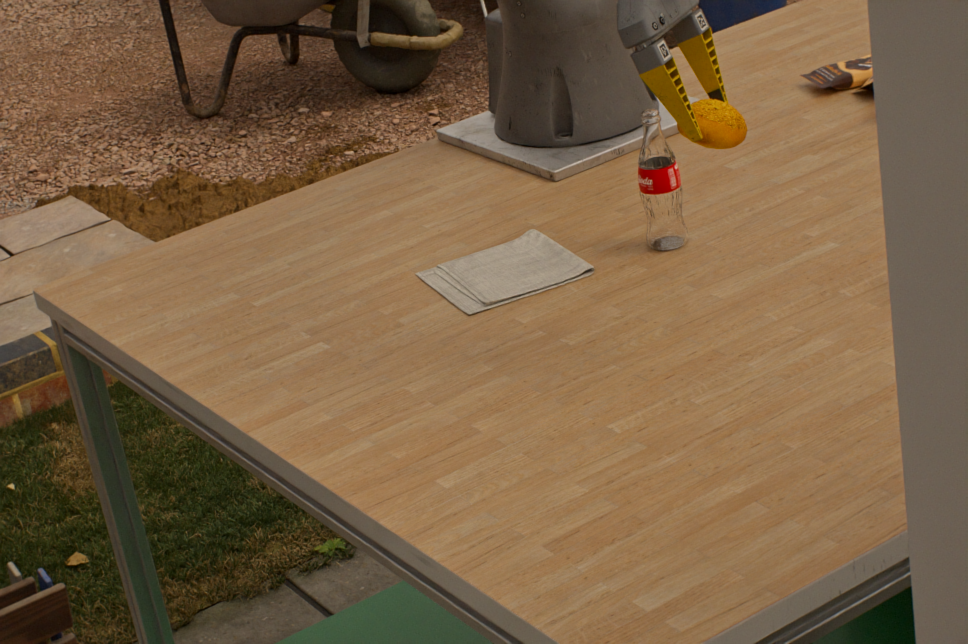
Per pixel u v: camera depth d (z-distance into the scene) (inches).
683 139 109.50
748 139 107.87
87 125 249.89
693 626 66.78
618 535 72.86
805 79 115.28
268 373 90.53
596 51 108.82
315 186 112.22
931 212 40.99
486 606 71.05
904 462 44.83
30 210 217.70
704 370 83.78
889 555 69.93
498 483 77.83
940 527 44.52
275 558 144.19
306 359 91.25
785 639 68.98
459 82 241.40
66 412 167.11
